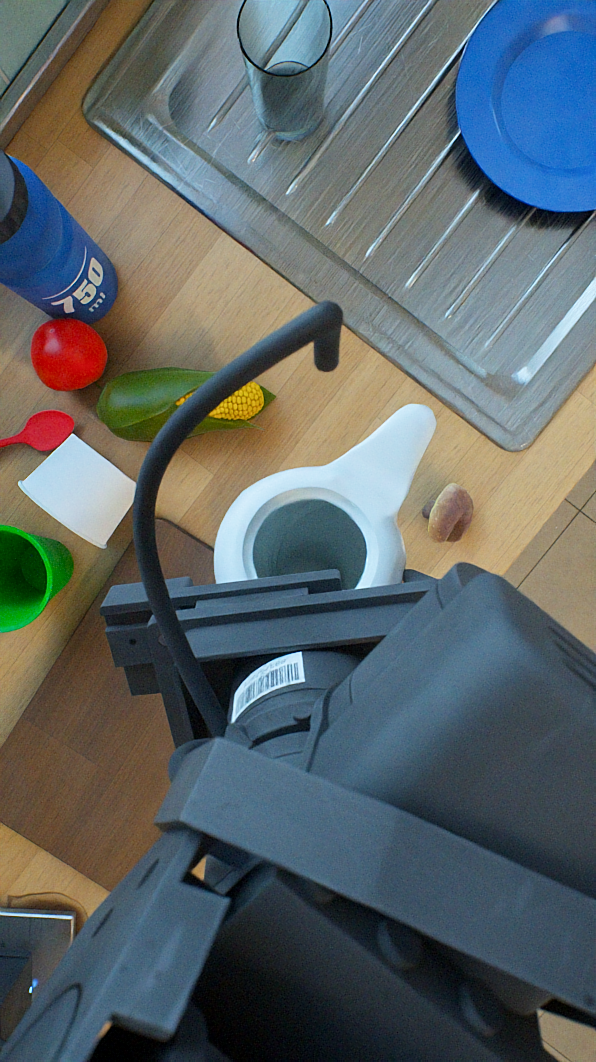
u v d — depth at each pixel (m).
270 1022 0.116
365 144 0.624
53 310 0.578
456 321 0.631
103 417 0.598
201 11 0.615
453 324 0.632
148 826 0.646
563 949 0.103
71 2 0.599
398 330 0.627
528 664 0.104
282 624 0.230
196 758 0.130
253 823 0.111
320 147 0.623
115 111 0.622
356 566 0.349
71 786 0.646
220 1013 0.118
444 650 0.118
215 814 0.112
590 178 0.605
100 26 0.621
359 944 0.109
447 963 0.119
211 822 0.112
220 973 0.115
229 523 0.292
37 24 0.591
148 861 0.128
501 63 0.604
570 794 0.108
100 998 0.089
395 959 0.110
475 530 0.638
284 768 0.115
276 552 0.360
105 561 0.649
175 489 0.643
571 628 1.551
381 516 0.289
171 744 0.641
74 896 0.668
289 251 0.625
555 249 0.626
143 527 0.172
